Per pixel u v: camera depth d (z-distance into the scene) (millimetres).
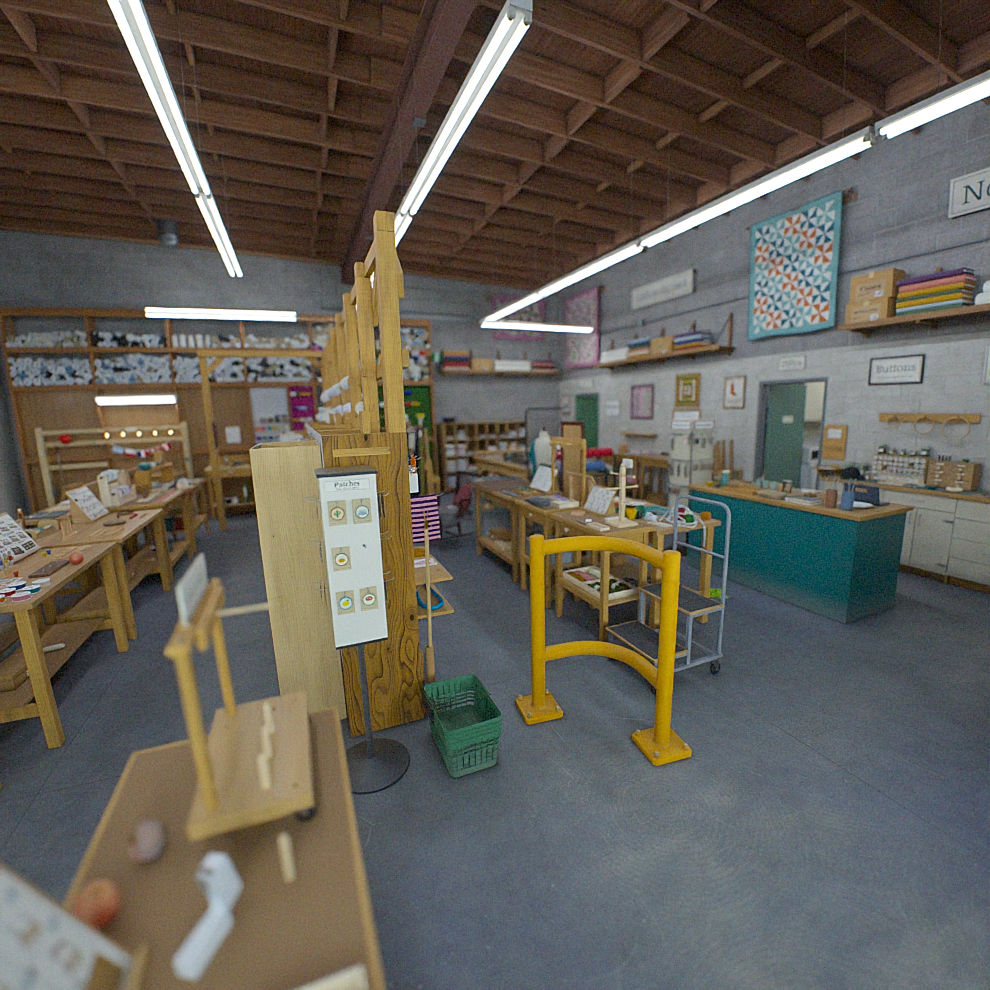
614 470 7067
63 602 4484
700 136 4859
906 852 1741
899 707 2625
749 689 2881
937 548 4433
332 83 4123
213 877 827
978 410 4349
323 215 7331
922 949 1398
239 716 1357
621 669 3165
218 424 8508
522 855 1829
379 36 3570
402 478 2433
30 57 3605
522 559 4578
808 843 1817
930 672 2953
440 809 2062
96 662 3347
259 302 8771
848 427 5508
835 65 3881
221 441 8570
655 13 3551
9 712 2342
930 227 4530
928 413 4740
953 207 4275
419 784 2209
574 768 2288
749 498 4397
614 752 2389
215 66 4116
